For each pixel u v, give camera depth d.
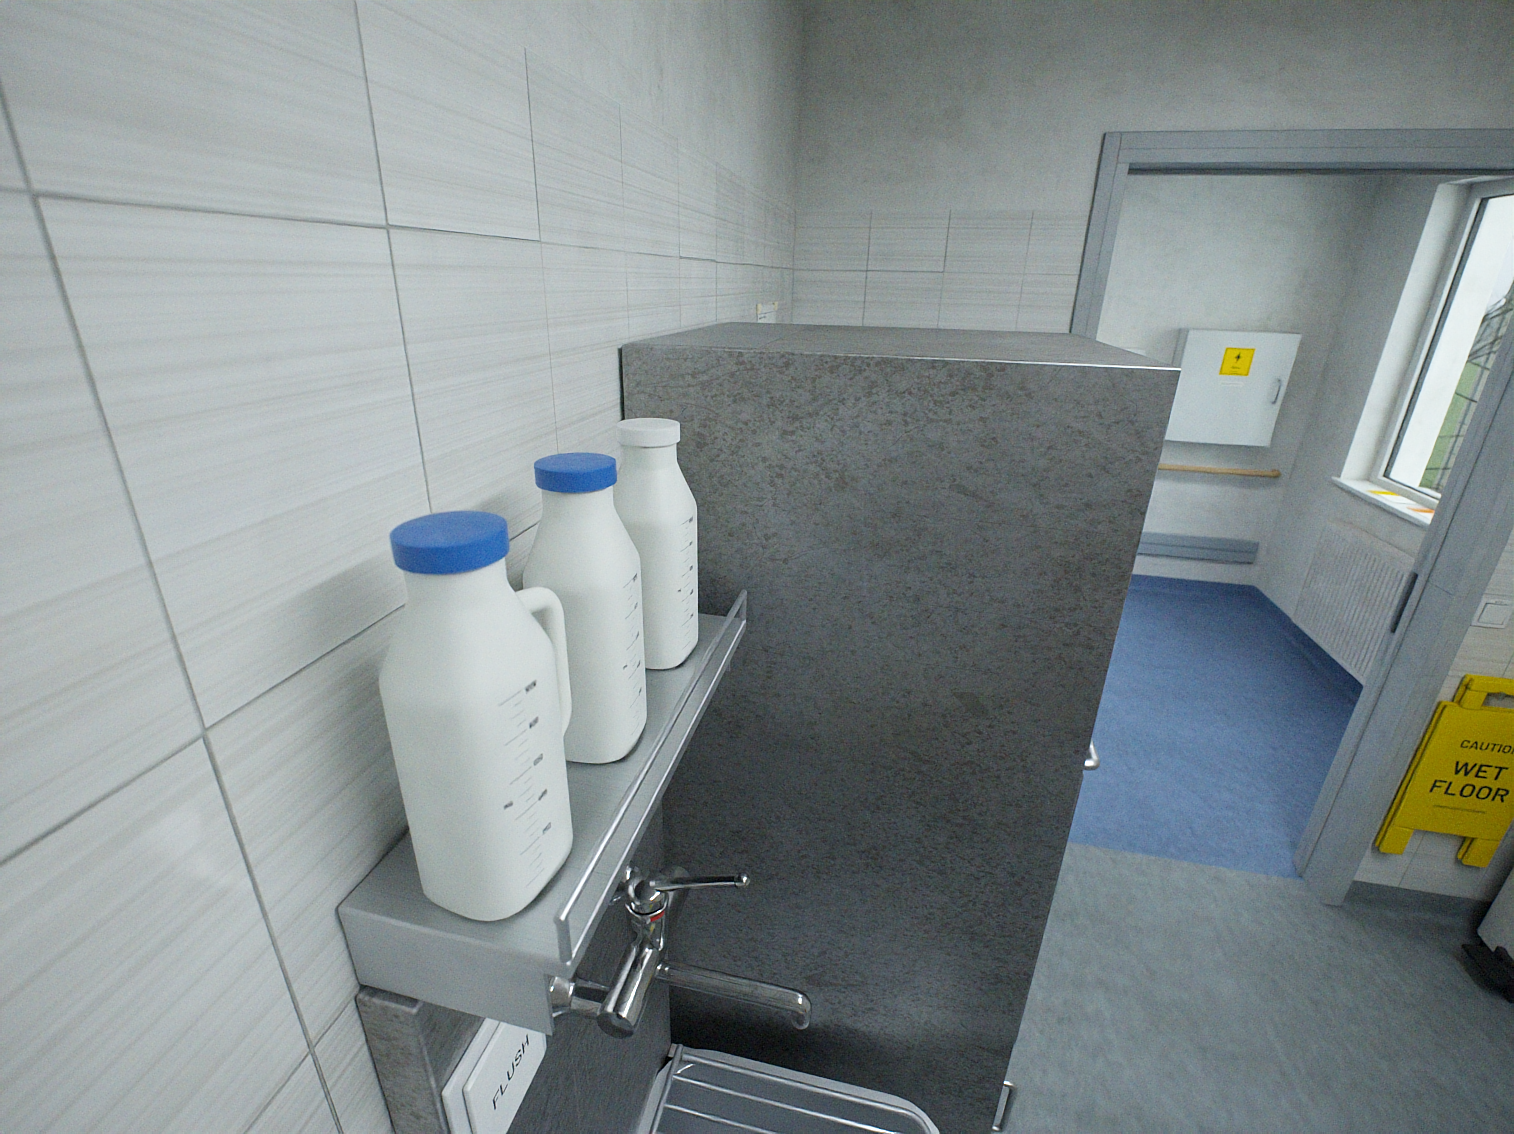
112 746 0.311
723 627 0.746
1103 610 0.788
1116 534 0.754
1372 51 1.462
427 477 0.505
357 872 0.474
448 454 0.526
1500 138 1.453
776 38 1.433
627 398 0.827
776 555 0.856
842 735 0.929
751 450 0.815
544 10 0.592
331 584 0.427
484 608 0.392
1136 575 4.461
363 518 0.448
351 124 0.406
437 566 0.369
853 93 1.711
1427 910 2.135
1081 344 0.931
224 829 0.371
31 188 0.261
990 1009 1.046
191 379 0.330
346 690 0.448
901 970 1.058
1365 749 2.061
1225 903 2.193
